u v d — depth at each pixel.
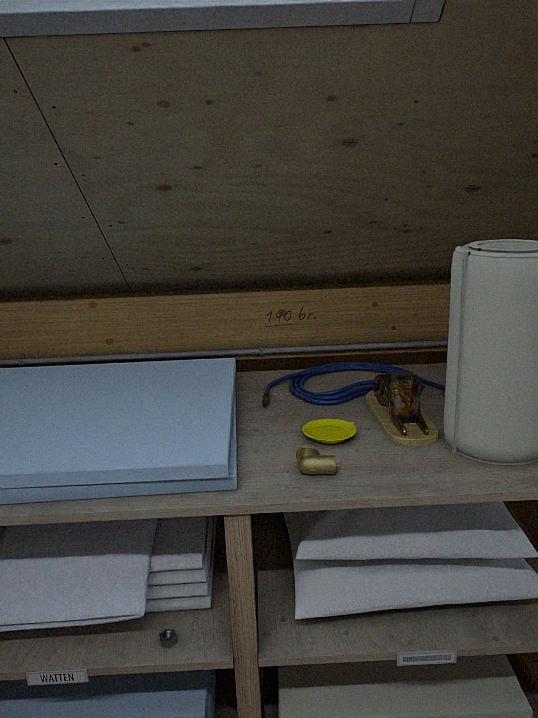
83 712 1.244
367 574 1.228
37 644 1.202
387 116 1.108
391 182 1.300
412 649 1.156
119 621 1.254
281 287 1.734
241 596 1.112
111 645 1.193
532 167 1.274
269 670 1.560
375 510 1.247
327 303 1.700
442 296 1.704
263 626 1.226
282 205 1.363
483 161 1.247
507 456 1.131
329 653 1.154
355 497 1.055
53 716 1.237
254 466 1.172
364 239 1.522
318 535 1.214
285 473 1.142
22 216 1.355
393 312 1.714
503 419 1.109
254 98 1.050
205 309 1.695
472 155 1.226
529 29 0.940
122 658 1.161
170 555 1.243
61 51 0.937
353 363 1.685
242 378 1.636
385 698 1.285
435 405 1.418
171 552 1.252
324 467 1.116
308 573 1.249
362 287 1.695
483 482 1.086
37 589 1.180
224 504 1.049
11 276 1.618
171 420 1.240
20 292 1.710
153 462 1.071
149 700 1.265
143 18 0.887
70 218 1.372
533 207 1.420
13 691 1.299
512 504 3.053
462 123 1.135
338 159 1.218
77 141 1.132
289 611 1.263
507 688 1.298
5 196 1.282
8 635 1.228
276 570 1.389
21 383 1.481
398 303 1.706
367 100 1.067
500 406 1.103
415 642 1.172
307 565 1.278
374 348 1.724
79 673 1.141
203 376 1.481
